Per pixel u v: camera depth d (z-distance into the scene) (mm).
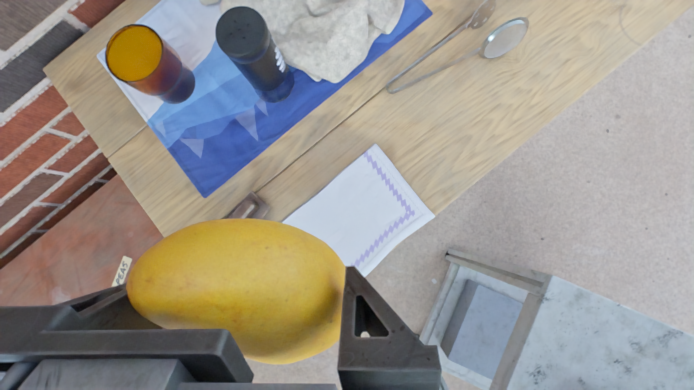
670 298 1106
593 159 1162
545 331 501
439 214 1185
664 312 1104
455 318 974
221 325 114
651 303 1109
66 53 521
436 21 481
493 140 461
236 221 127
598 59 459
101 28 520
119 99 507
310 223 468
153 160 495
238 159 485
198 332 86
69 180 782
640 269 1121
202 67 501
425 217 457
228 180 484
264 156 483
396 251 1185
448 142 465
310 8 443
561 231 1149
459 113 467
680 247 1117
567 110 1182
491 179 1181
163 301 106
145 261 112
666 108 1158
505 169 1181
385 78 479
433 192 461
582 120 1175
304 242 135
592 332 496
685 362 484
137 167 496
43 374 84
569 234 1147
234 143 487
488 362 897
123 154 499
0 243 800
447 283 1029
